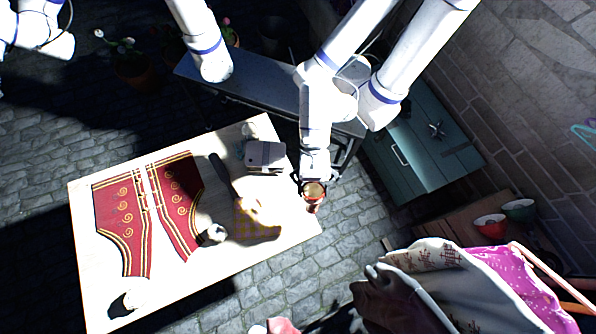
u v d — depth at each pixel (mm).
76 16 2467
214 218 1081
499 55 1250
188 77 1392
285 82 1400
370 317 845
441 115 1633
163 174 1139
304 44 2457
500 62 1258
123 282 976
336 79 1126
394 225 1845
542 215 1347
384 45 1996
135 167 1150
